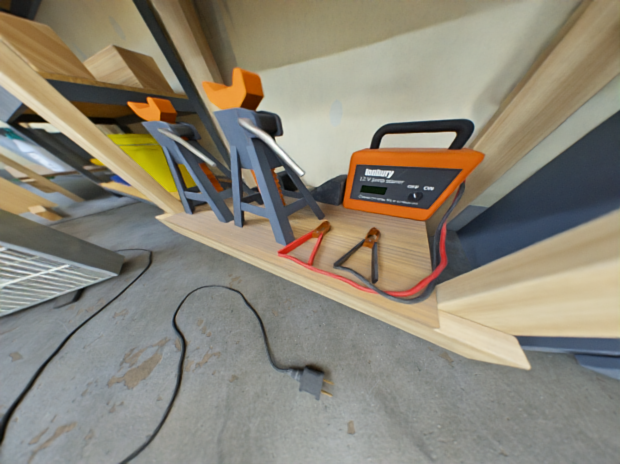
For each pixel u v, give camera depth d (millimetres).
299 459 156
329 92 352
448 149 255
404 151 255
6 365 230
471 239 405
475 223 418
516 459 152
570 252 88
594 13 157
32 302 301
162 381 209
